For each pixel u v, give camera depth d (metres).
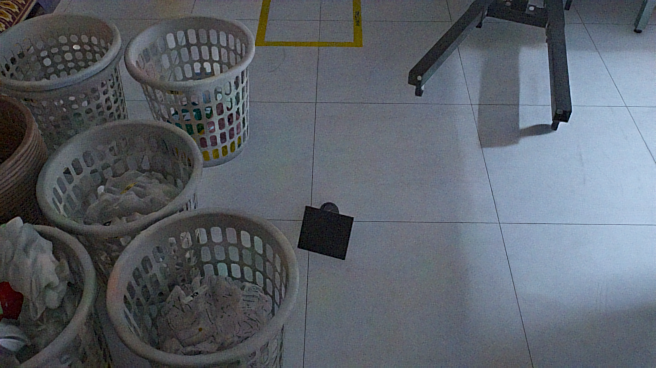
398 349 1.659
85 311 1.280
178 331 1.434
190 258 1.730
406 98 2.429
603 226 1.963
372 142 2.246
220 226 1.499
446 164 2.165
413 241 1.921
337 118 2.342
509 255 1.882
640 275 1.828
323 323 1.716
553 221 1.978
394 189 2.079
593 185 2.092
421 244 1.913
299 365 1.626
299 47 2.682
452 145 2.235
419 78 2.353
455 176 2.123
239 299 1.499
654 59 2.620
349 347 1.663
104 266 1.596
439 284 1.807
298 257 1.878
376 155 2.197
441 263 1.861
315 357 1.642
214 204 2.032
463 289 1.795
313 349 1.659
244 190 2.076
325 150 2.216
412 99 2.424
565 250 1.895
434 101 2.415
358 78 2.522
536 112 2.368
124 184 1.791
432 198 2.050
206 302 1.509
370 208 2.019
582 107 2.389
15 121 1.712
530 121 2.330
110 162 1.764
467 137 2.265
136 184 1.747
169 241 1.651
